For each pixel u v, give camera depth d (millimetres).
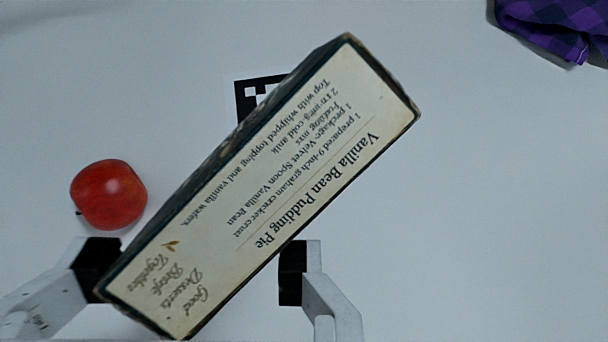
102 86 492
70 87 493
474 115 458
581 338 366
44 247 417
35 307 125
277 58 498
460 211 416
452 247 402
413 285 389
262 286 394
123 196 379
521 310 377
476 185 426
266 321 382
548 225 407
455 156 439
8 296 123
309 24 516
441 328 374
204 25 522
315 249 142
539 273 389
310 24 516
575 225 406
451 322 376
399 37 503
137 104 480
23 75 502
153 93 485
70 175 448
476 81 475
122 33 522
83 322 388
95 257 138
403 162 439
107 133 466
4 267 411
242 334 378
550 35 473
